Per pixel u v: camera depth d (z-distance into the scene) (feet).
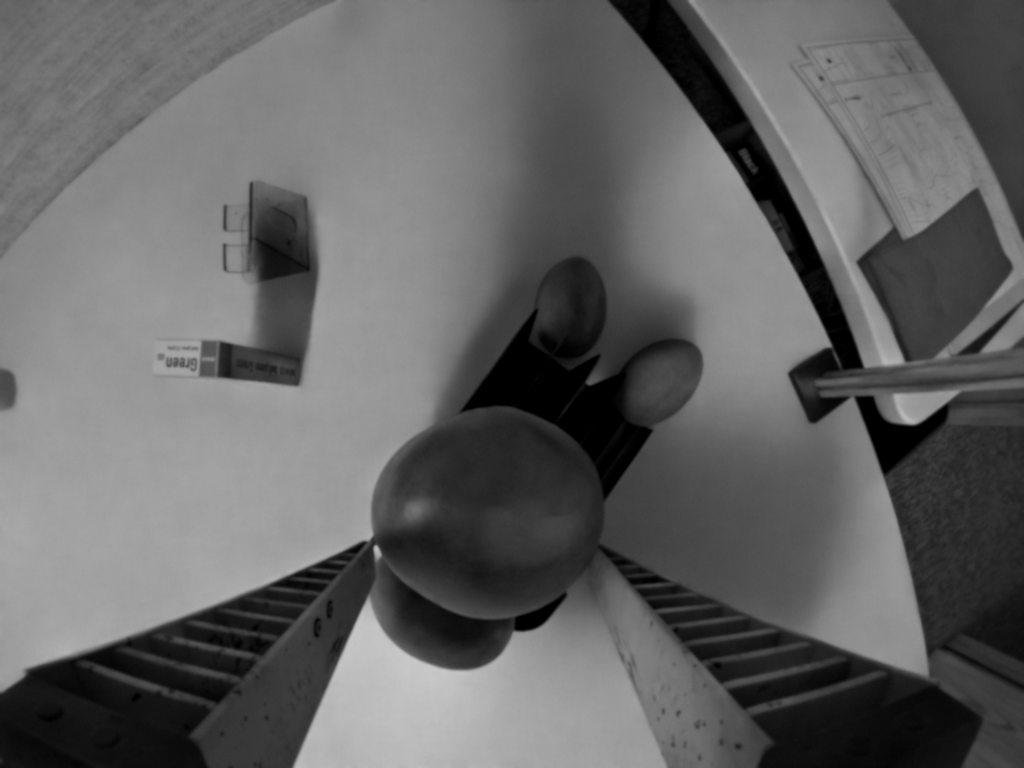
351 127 1.558
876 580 1.481
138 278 1.534
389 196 1.545
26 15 0.753
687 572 1.487
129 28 1.123
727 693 0.208
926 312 1.561
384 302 1.528
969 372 0.802
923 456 3.891
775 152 1.695
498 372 1.152
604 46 1.577
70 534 1.484
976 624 3.785
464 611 0.482
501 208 1.543
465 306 1.527
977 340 1.549
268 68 1.574
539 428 0.433
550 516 0.408
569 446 0.442
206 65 1.537
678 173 1.551
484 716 1.462
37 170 1.350
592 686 1.468
